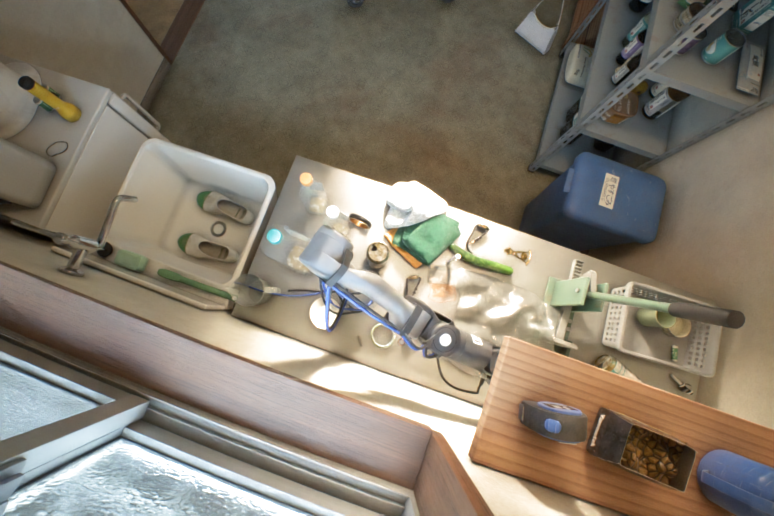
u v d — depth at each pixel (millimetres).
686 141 1262
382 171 1863
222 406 494
